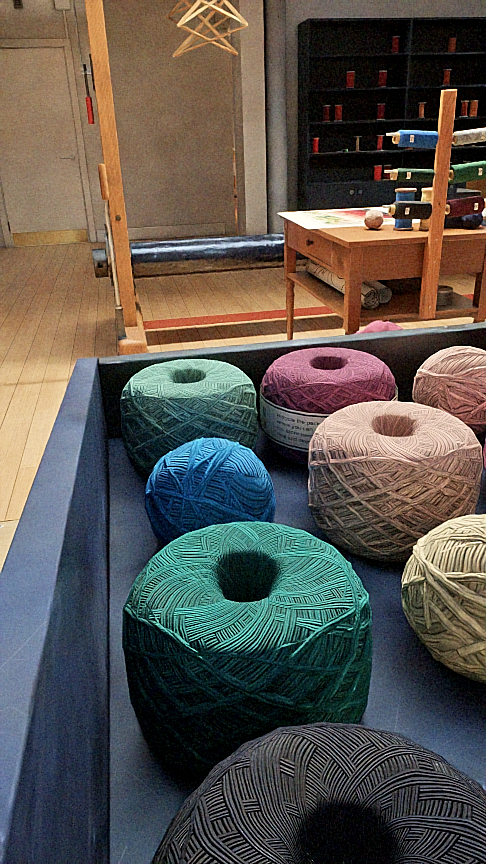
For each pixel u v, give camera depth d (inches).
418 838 6.29
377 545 14.33
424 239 90.73
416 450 13.86
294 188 268.50
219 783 6.95
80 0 261.35
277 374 18.93
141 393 17.78
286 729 7.65
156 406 17.38
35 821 5.00
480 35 256.95
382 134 265.78
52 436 12.78
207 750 9.10
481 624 10.28
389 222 104.83
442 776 6.88
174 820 6.99
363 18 234.10
